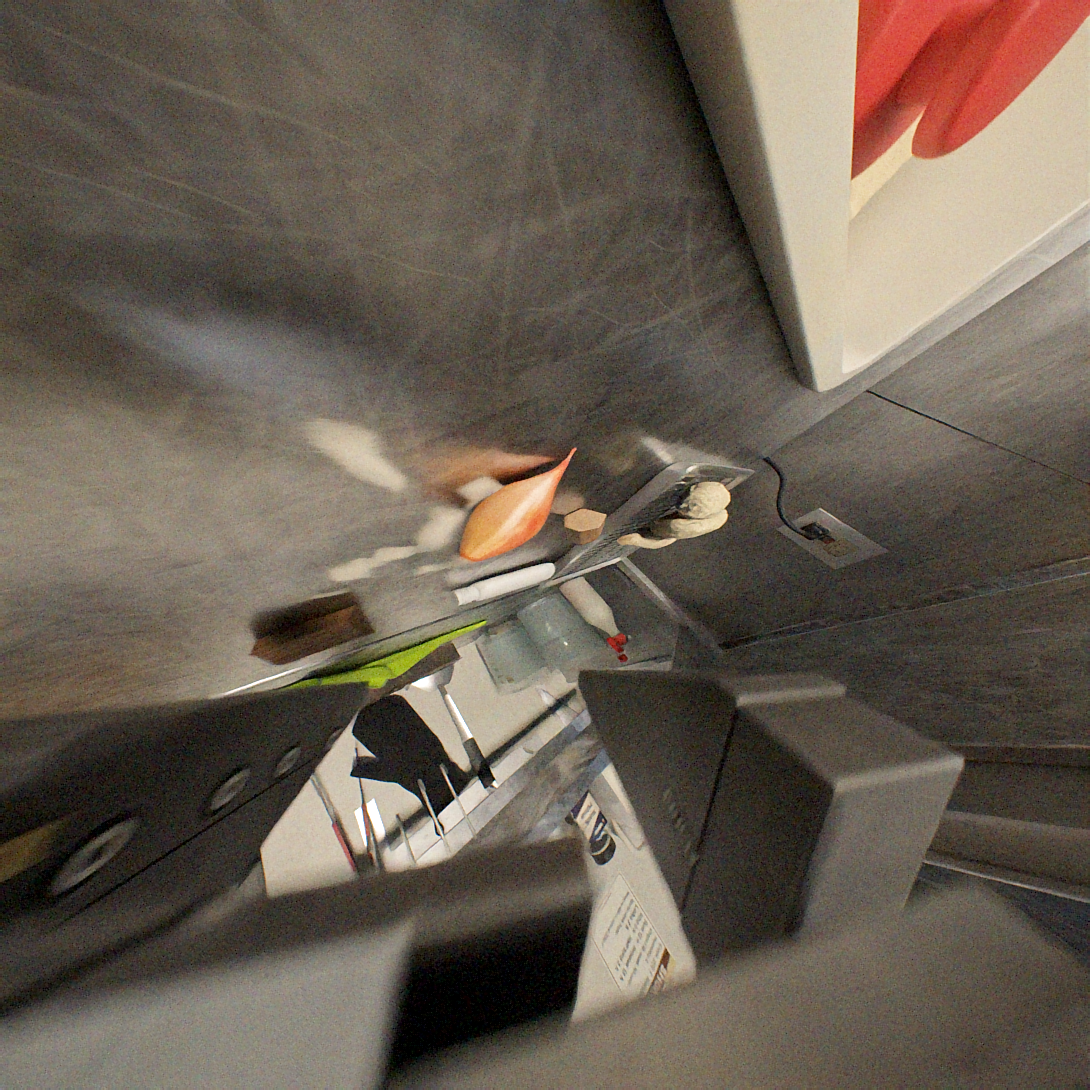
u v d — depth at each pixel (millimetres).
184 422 69
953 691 232
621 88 54
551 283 79
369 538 148
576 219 69
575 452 167
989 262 179
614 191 68
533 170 59
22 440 59
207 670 200
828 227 90
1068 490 288
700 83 55
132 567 99
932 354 324
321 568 152
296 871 521
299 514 112
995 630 271
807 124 62
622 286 90
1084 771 159
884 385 353
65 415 59
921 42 111
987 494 321
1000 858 153
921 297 199
